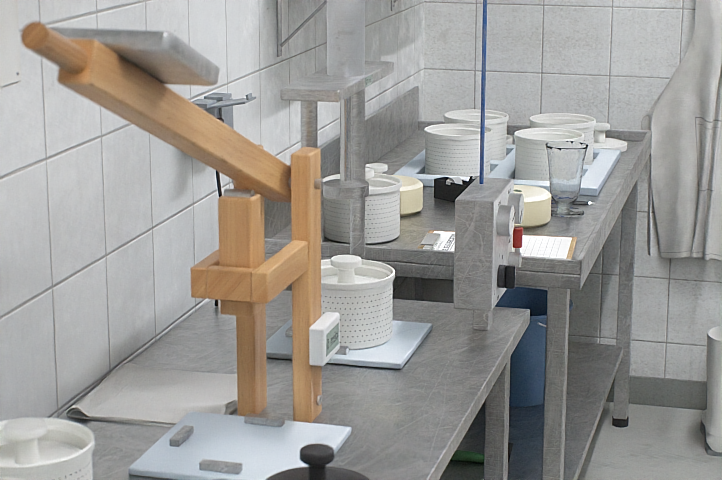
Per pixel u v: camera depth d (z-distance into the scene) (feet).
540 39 15.459
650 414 15.740
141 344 9.248
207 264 7.362
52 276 8.060
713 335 14.774
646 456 14.666
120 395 8.404
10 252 7.604
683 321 15.733
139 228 9.108
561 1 15.322
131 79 5.900
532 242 11.084
